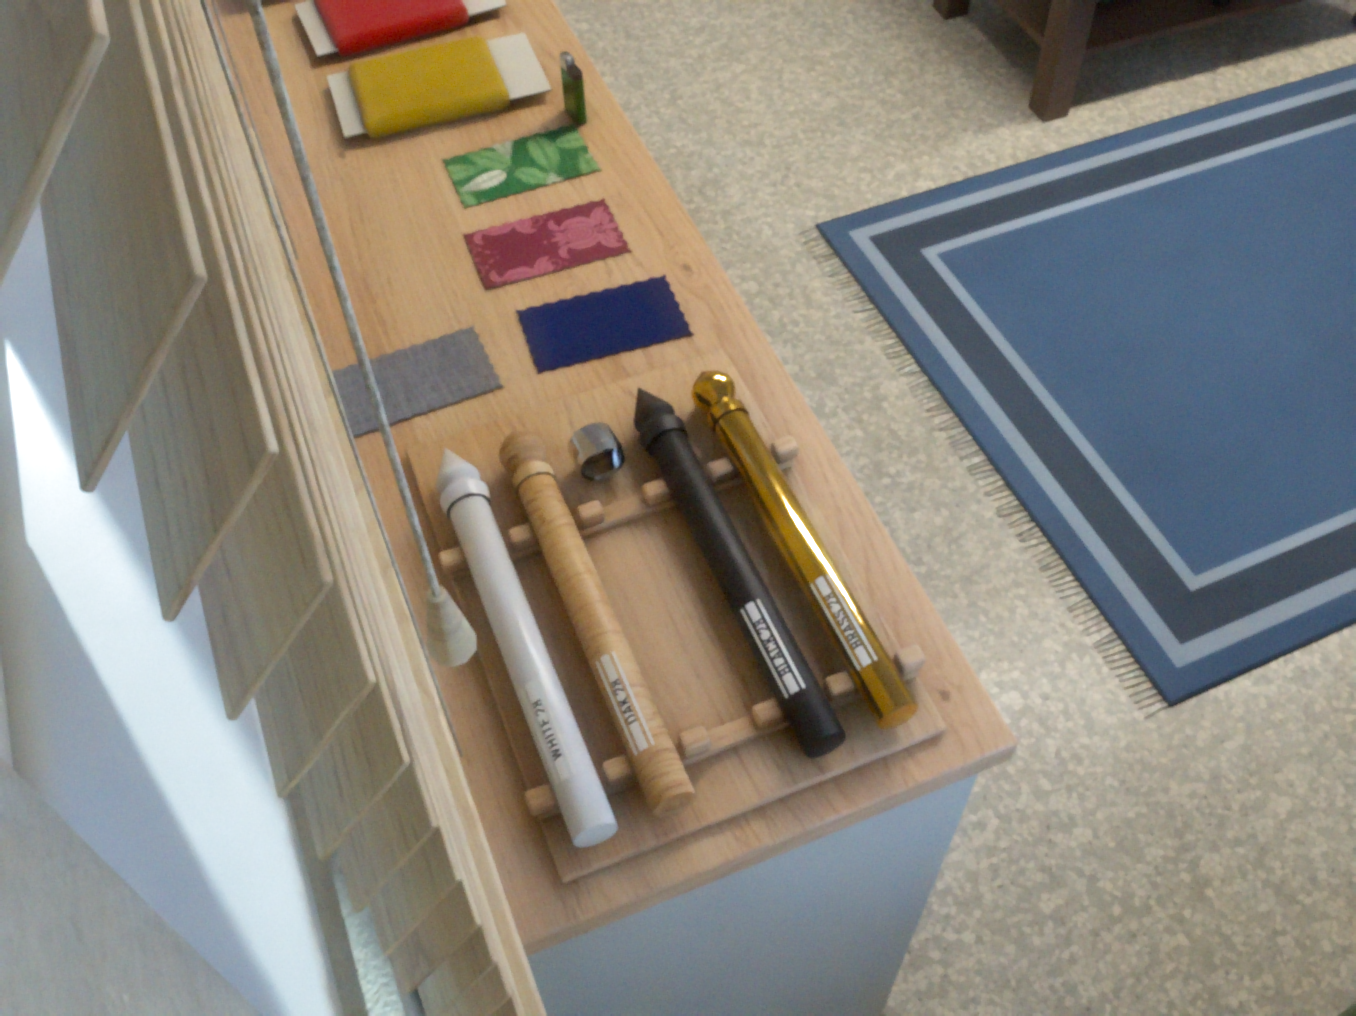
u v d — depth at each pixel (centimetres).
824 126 257.1
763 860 79.1
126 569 82.1
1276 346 218.0
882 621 86.0
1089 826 167.5
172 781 73.1
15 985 19.3
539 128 120.0
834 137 254.9
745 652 84.8
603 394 98.7
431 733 65.7
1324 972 155.1
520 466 90.8
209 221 26.4
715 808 78.2
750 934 91.5
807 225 239.2
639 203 113.3
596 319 104.4
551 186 114.9
